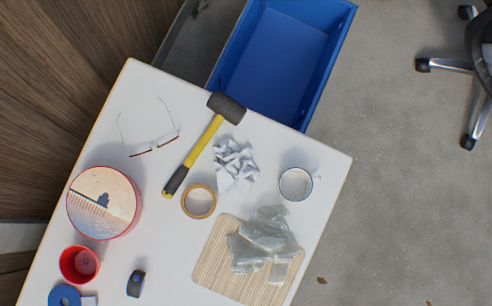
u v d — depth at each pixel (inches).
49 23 39.24
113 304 49.71
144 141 52.34
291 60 84.56
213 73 71.63
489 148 84.43
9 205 46.74
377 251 80.82
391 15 87.09
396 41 86.37
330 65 72.67
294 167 49.51
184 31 84.67
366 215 81.60
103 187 47.69
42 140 48.75
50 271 49.83
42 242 50.30
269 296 50.48
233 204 51.85
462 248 81.54
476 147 84.31
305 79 84.19
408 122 84.28
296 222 51.88
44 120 47.03
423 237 81.51
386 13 87.09
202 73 83.73
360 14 86.77
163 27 74.60
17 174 45.92
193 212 51.53
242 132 52.97
